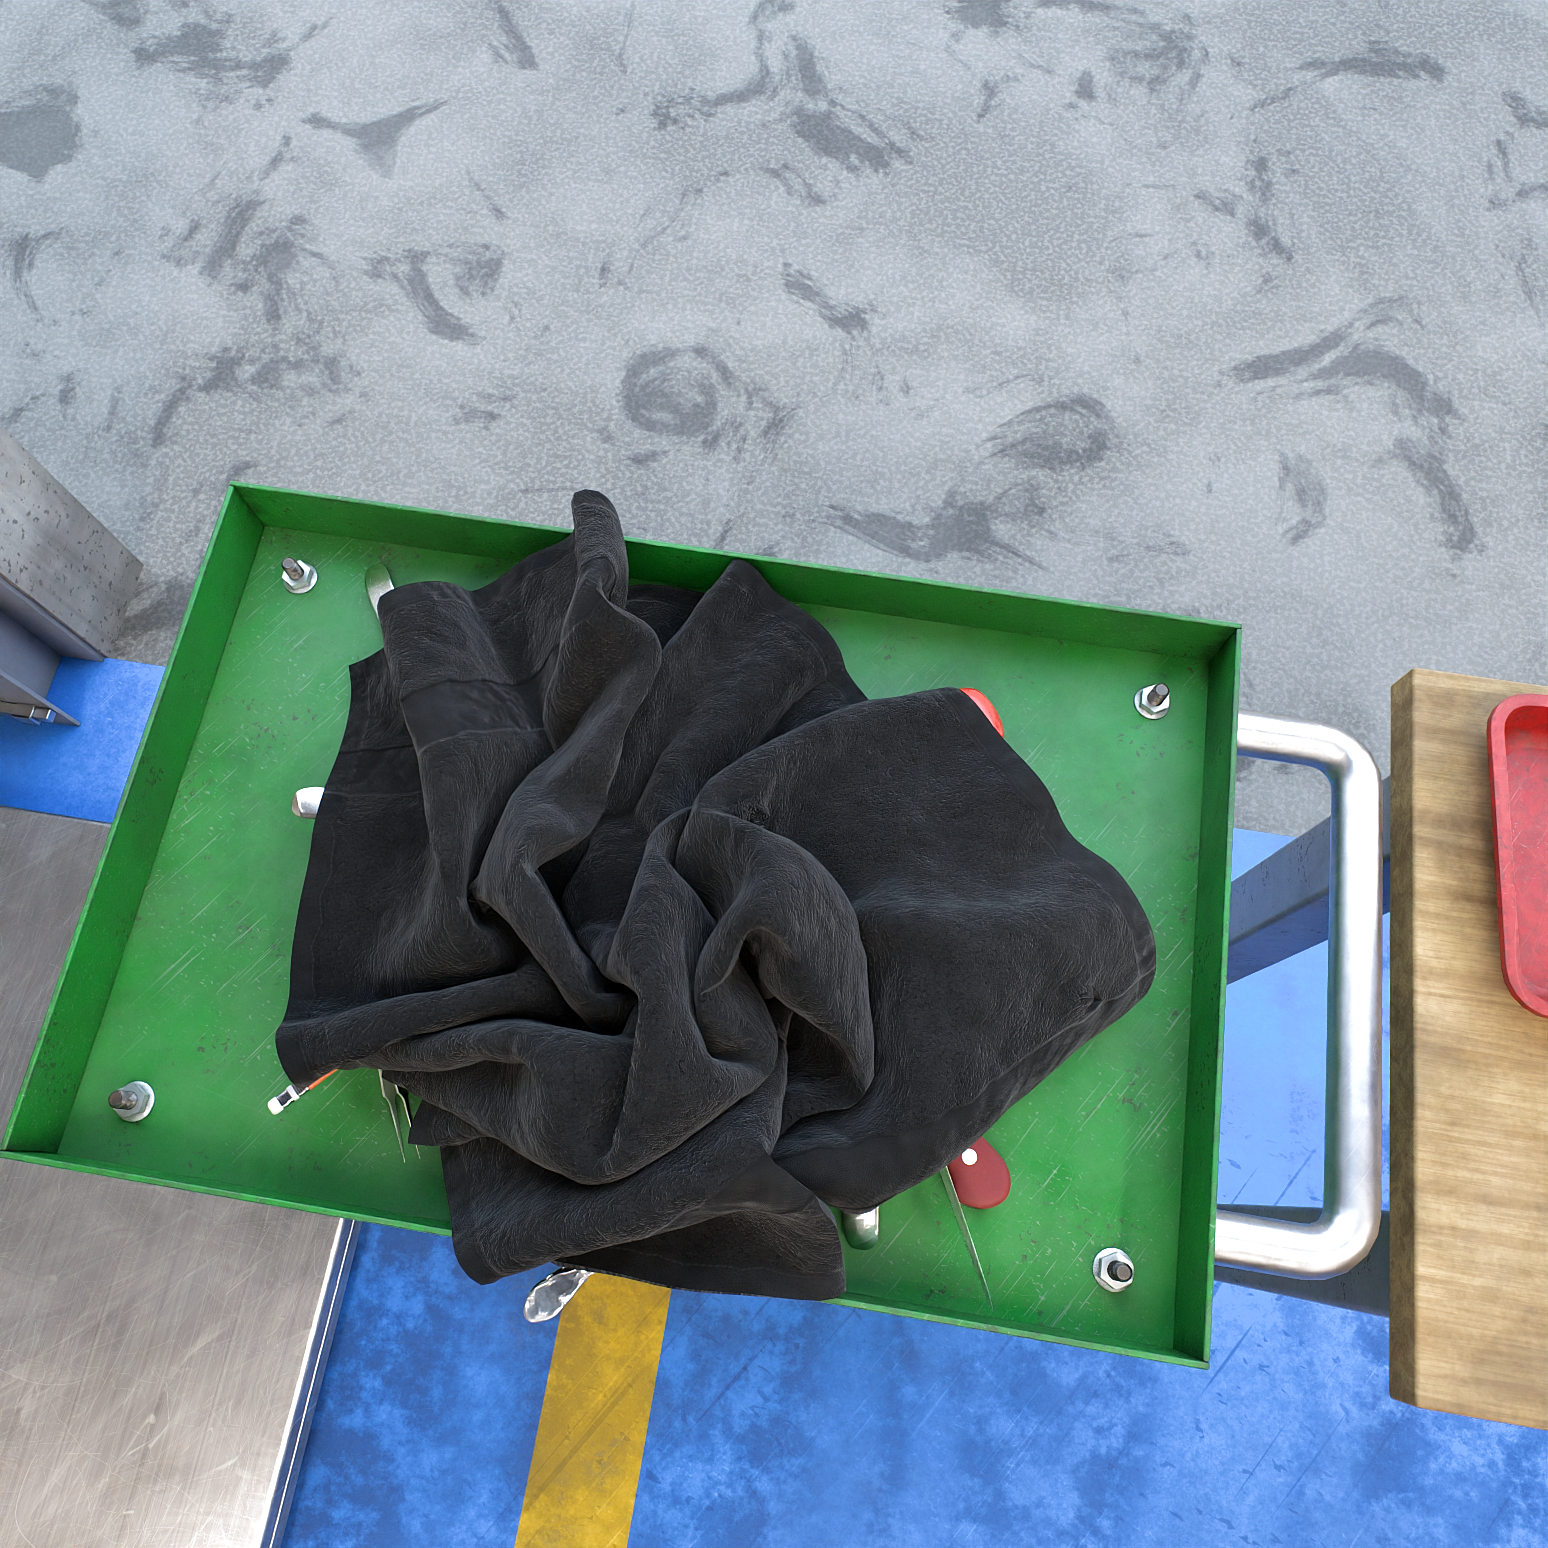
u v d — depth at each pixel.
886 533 1.440
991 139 1.626
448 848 0.519
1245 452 1.472
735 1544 1.111
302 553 0.645
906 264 1.563
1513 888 0.541
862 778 0.547
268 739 0.612
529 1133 0.478
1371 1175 0.509
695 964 0.499
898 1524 1.116
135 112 1.650
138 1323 1.100
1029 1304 0.528
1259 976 1.272
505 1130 0.491
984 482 1.461
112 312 1.546
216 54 1.682
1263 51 1.672
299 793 0.577
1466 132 1.625
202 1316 1.101
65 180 1.614
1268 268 1.557
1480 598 1.408
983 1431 1.139
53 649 1.379
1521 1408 0.498
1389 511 1.445
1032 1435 1.138
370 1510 1.122
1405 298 1.541
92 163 1.623
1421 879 0.568
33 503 1.232
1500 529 1.436
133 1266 1.115
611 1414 1.145
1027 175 1.607
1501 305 1.537
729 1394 1.150
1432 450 1.471
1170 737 0.610
